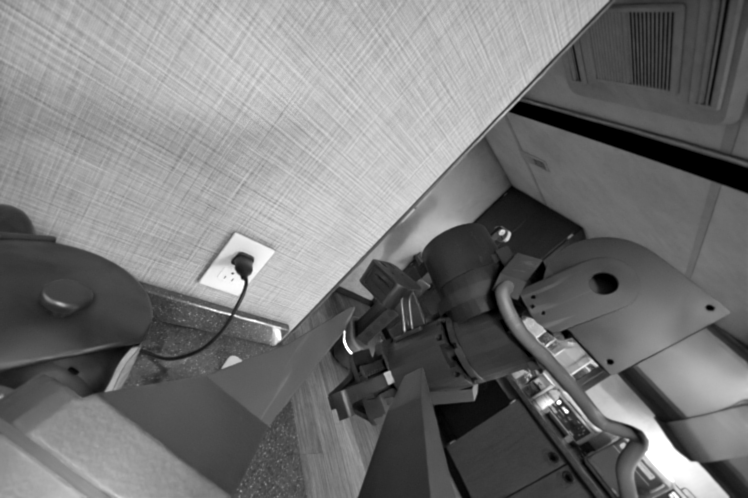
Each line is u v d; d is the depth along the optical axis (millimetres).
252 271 433
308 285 546
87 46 254
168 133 319
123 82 279
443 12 336
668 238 1566
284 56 311
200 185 366
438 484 75
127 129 303
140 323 207
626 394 2078
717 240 1270
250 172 377
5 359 142
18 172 292
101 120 291
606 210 1879
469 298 201
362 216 487
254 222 425
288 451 450
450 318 219
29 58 246
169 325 462
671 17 705
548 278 171
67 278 188
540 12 373
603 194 1750
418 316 249
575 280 162
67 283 169
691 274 1657
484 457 2047
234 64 301
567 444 1826
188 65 288
